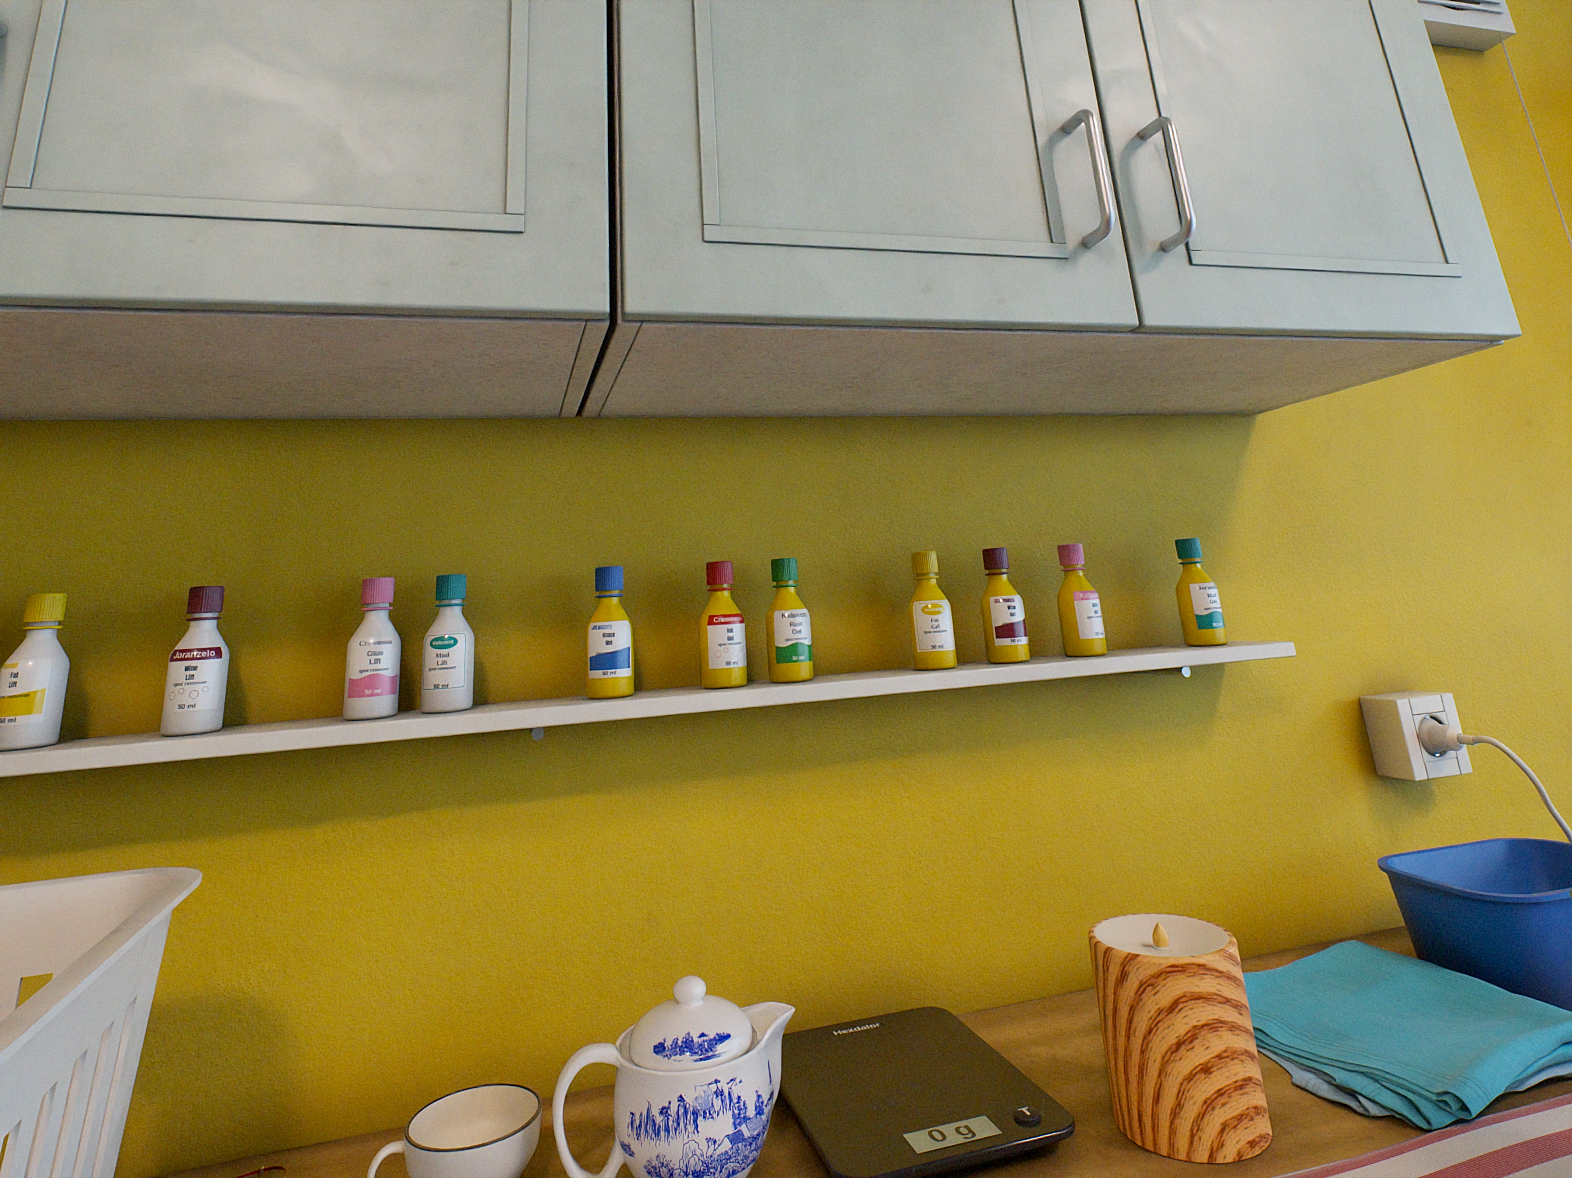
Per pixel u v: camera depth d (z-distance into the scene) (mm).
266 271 557
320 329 597
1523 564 1164
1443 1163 571
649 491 898
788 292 647
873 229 681
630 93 661
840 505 946
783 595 844
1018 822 897
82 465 776
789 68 705
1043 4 796
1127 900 902
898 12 750
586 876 785
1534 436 1235
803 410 933
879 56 731
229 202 561
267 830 735
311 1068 698
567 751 810
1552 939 762
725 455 929
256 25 602
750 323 653
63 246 531
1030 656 951
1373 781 1014
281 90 593
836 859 842
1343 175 831
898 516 959
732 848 822
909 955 834
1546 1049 650
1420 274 817
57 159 544
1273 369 889
